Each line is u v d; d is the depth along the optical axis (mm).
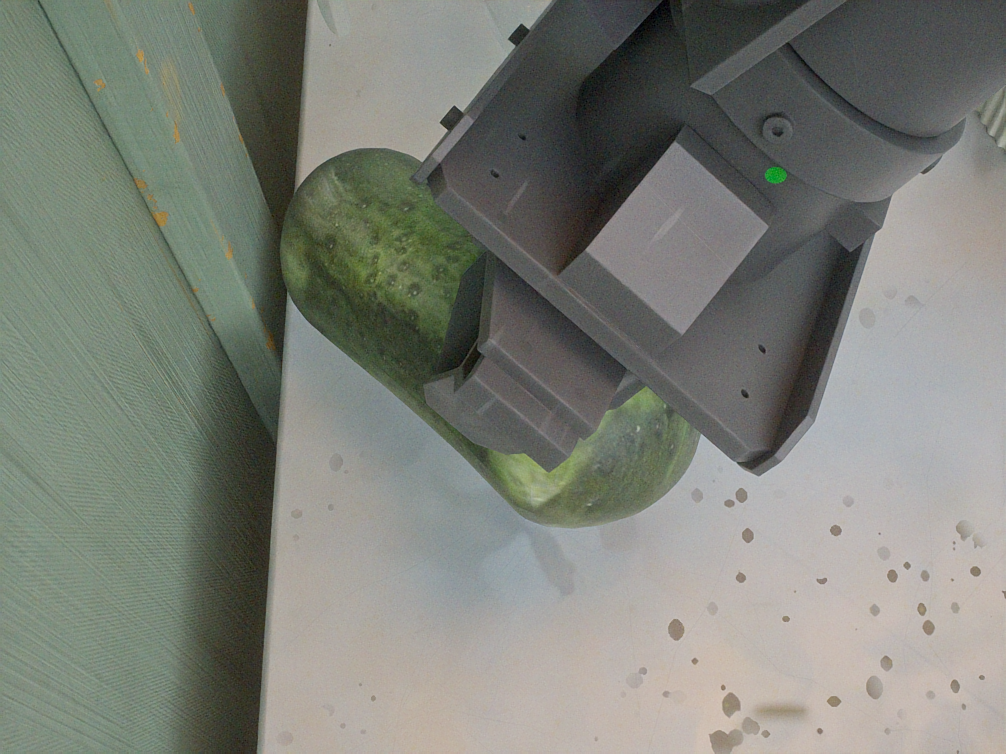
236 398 526
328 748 407
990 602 413
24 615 313
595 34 319
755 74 259
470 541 427
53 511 332
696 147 270
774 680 408
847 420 435
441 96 484
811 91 255
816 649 410
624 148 286
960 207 459
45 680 326
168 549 432
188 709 454
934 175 464
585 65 311
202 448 475
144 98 357
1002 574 416
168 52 366
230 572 515
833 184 270
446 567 425
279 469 439
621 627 416
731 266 269
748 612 415
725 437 278
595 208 287
